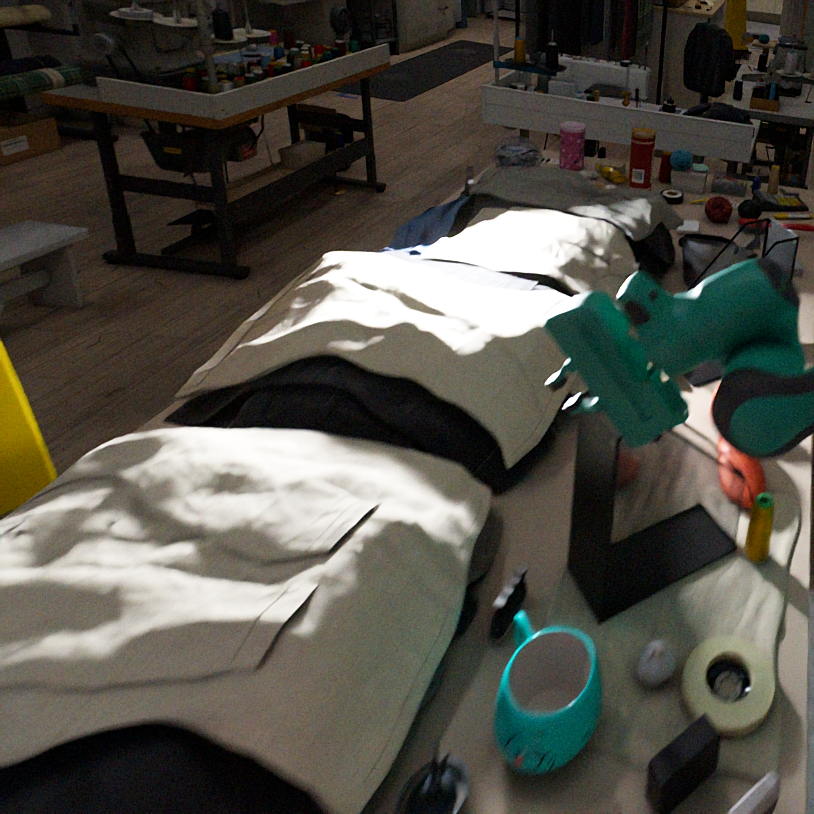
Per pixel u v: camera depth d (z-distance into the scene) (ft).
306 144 12.886
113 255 11.406
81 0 10.504
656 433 3.161
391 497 3.750
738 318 2.873
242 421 4.600
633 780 3.288
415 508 3.751
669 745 3.203
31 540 3.427
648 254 6.978
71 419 8.730
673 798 3.182
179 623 3.146
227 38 10.442
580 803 3.205
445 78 21.942
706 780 3.318
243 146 11.565
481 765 3.289
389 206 14.074
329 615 3.184
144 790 2.909
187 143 10.865
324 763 2.982
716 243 6.918
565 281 5.783
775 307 2.865
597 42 19.092
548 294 5.397
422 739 3.356
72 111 16.038
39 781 2.928
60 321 10.211
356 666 3.164
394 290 5.253
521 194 6.876
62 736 2.914
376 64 13.585
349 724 3.071
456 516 3.826
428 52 24.298
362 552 3.413
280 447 4.115
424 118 18.670
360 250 12.506
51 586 3.241
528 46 18.612
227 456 3.890
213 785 2.961
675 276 7.109
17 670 3.000
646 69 12.237
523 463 4.580
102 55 10.731
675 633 3.848
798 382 2.685
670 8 19.755
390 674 3.250
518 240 6.089
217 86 10.431
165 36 10.791
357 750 3.060
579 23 19.571
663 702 3.558
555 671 3.469
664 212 6.866
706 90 14.486
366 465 4.066
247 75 10.968
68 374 9.352
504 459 4.540
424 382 4.530
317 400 4.646
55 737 2.913
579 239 6.250
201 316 10.523
